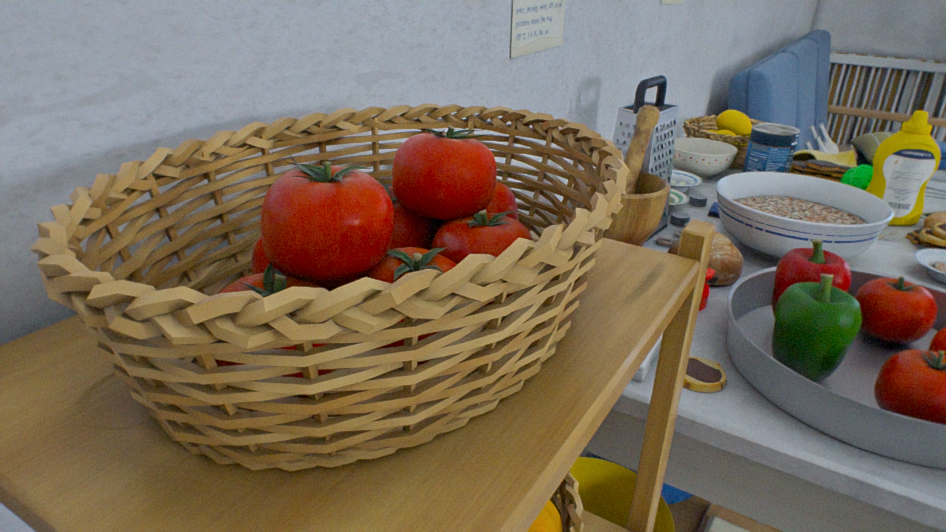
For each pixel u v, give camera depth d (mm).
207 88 437
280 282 301
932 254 947
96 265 294
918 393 575
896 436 559
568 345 372
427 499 262
